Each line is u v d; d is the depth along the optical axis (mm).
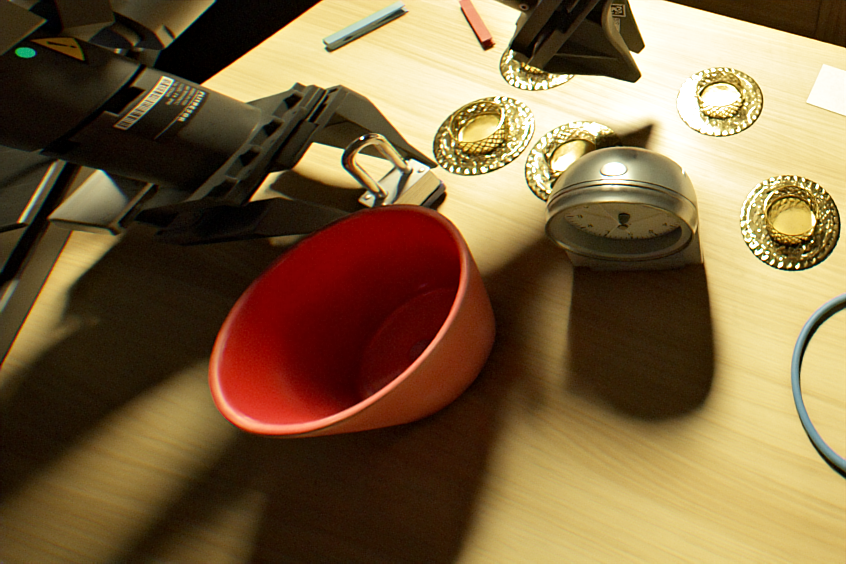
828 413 346
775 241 416
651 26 562
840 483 323
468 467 319
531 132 468
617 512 309
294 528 302
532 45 386
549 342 363
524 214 420
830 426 341
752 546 303
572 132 470
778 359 364
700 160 462
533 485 315
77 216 356
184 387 341
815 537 307
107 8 305
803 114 500
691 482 319
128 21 320
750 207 434
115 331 359
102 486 313
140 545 299
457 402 339
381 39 528
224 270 384
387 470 318
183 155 327
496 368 352
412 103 482
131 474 316
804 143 479
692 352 364
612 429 334
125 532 302
